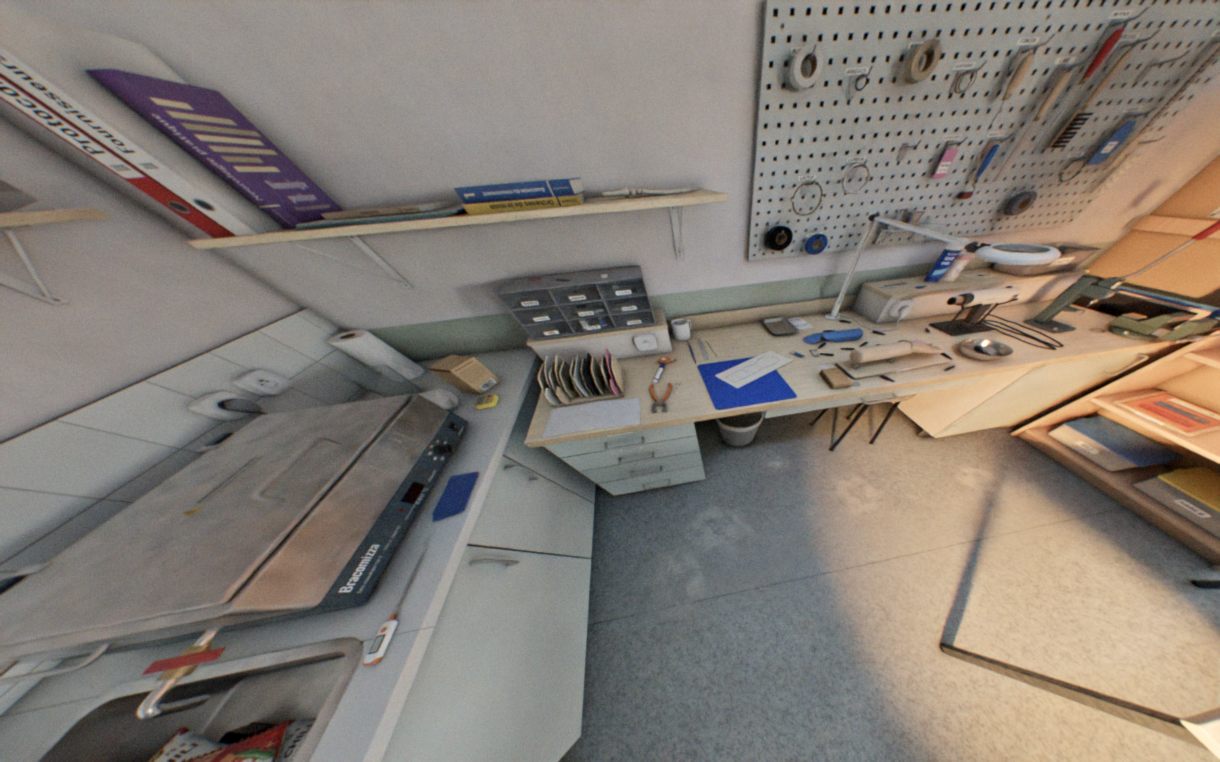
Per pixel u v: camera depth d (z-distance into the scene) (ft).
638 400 2.983
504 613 2.167
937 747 2.636
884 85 2.300
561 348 3.352
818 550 4.015
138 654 1.501
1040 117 2.590
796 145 2.530
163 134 1.582
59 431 1.645
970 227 3.551
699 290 3.686
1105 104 2.689
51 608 1.169
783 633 3.336
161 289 2.147
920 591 3.571
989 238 3.810
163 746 1.419
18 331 1.628
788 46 2.035
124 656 1.498
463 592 1.883
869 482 4.792
